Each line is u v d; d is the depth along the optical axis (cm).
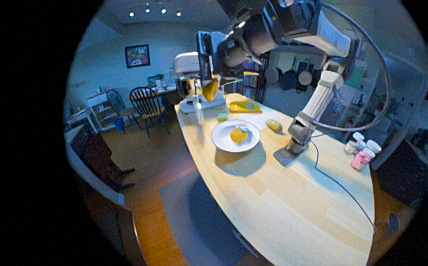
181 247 34.6
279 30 10.3
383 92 210.3
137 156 95.7
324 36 13.2
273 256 9.9
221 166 29.3
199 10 125.4
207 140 38.7
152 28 122.5
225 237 51.8
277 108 197.8
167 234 39.9
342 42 15.7
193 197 77.2
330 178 26.9
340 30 77.9
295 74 131.5
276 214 18.4
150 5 63.2
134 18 71.7
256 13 8.7
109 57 75.9
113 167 49.9
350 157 35.3
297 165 32.2
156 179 81.1
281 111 192.8
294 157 34.3
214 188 22.8
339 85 23.7
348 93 99.6
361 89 110.2
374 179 91.3
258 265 33.4
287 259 9.0
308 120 27.2
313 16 9.2
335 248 8.5
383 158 95.0
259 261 36.5
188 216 60.1
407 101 92.4
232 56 14.4
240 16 9.2
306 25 10.4
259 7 7.5
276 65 168.0
